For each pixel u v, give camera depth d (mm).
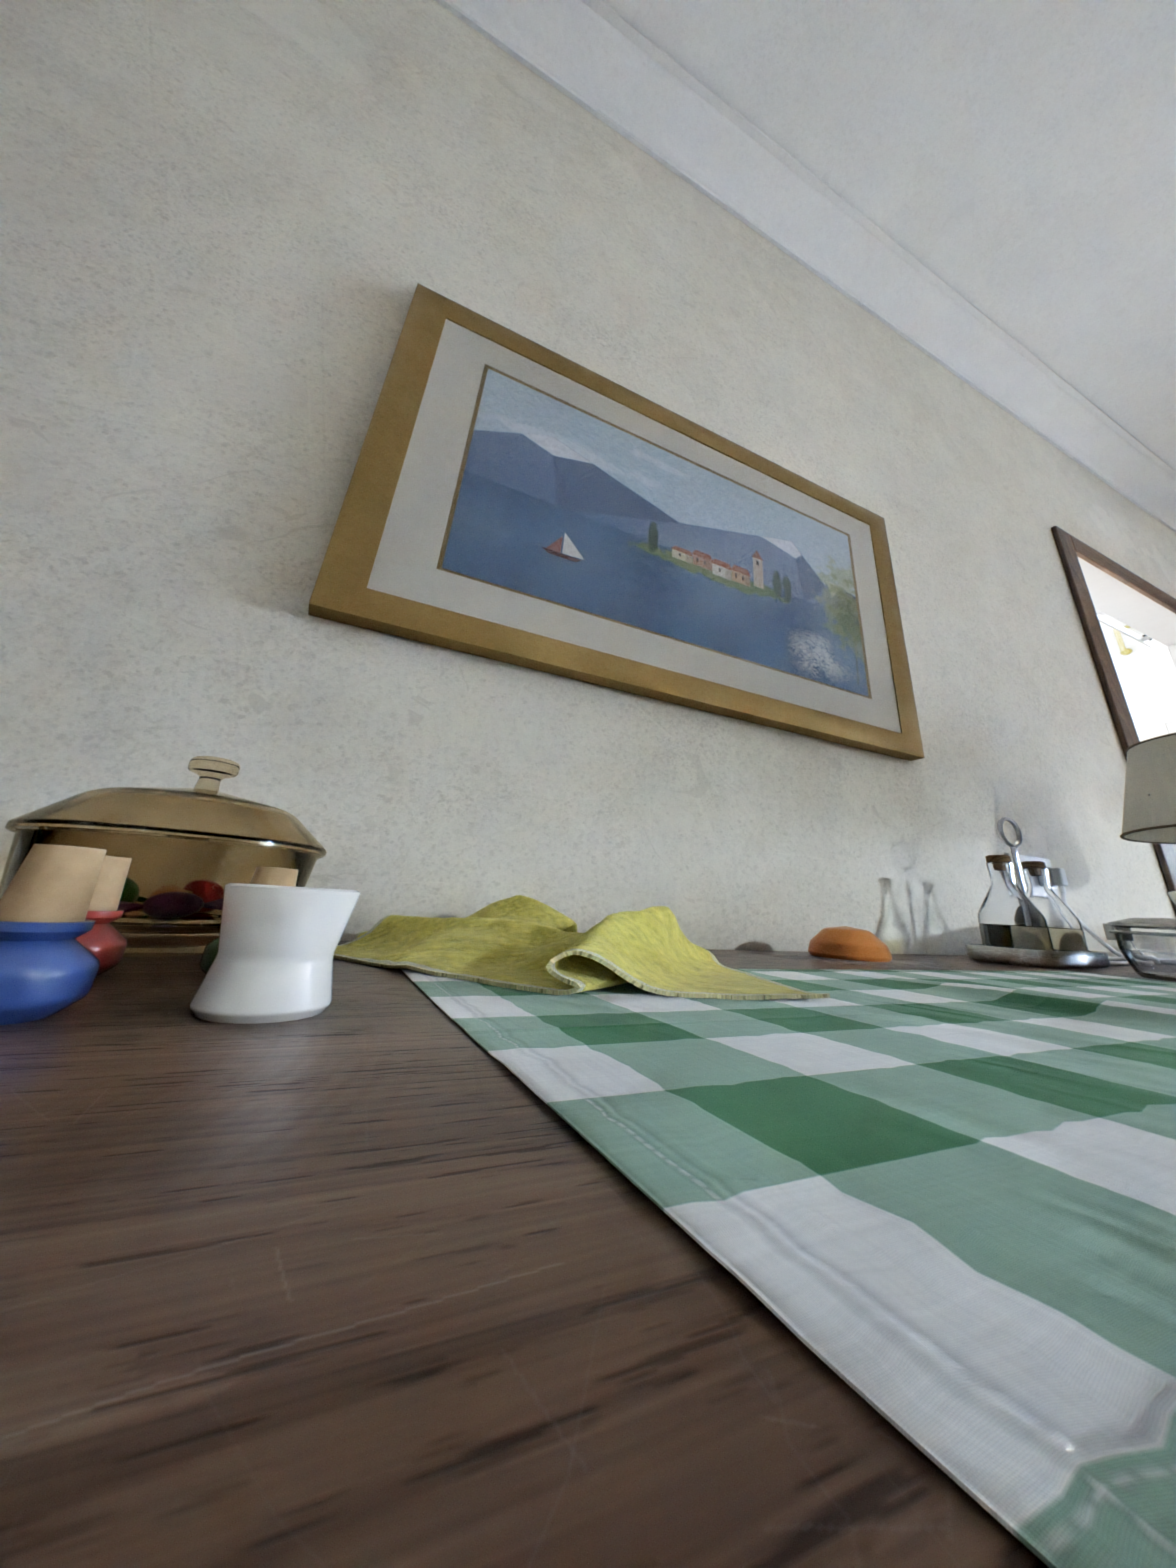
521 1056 126
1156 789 758
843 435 1046
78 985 141
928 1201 71
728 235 1100
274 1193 66
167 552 444
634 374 808
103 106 550
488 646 520
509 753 523
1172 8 906
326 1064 115
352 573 481
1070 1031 198
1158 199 1141
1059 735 1049
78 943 148
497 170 817
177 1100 92
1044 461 1549
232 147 607
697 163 1095
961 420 1356
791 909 617
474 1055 128
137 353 486
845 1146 86
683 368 871
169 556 444
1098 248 1228
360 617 476
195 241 548
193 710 417
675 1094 106
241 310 547
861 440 1073
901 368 1288
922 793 796
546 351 693
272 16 704
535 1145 83
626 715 600
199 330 519
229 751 419
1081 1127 101
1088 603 1311
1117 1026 217
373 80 754
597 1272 55
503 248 764
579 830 530
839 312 1229
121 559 428
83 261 490
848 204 1173
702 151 1089
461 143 799
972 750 893
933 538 1077
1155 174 1104
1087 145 1069
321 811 434
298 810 427
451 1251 57
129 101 566
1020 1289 55
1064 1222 68
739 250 1100
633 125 1036
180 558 447
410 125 759
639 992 234
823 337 1148
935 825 785
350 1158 75
